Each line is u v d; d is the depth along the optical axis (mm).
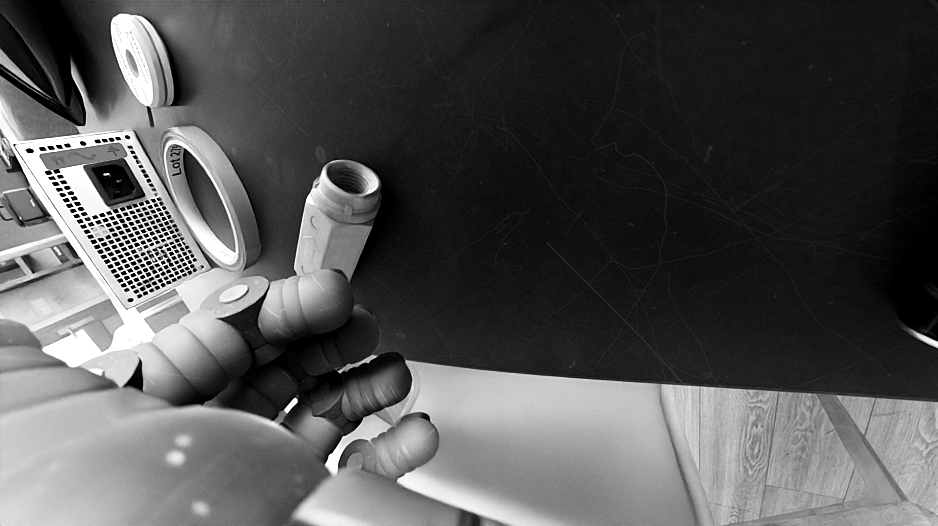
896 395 53
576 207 72
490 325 103
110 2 138
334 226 86
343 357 70
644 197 63
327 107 96
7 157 1021
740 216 55
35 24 168
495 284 94
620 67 55
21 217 1030
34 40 171
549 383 449
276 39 93
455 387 548
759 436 787
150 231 198
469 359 117
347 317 63
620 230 69
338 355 69
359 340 70
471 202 86
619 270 73
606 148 63
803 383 61
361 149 96
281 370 64
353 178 95
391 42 75
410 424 74
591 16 53
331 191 82
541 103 65
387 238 109
